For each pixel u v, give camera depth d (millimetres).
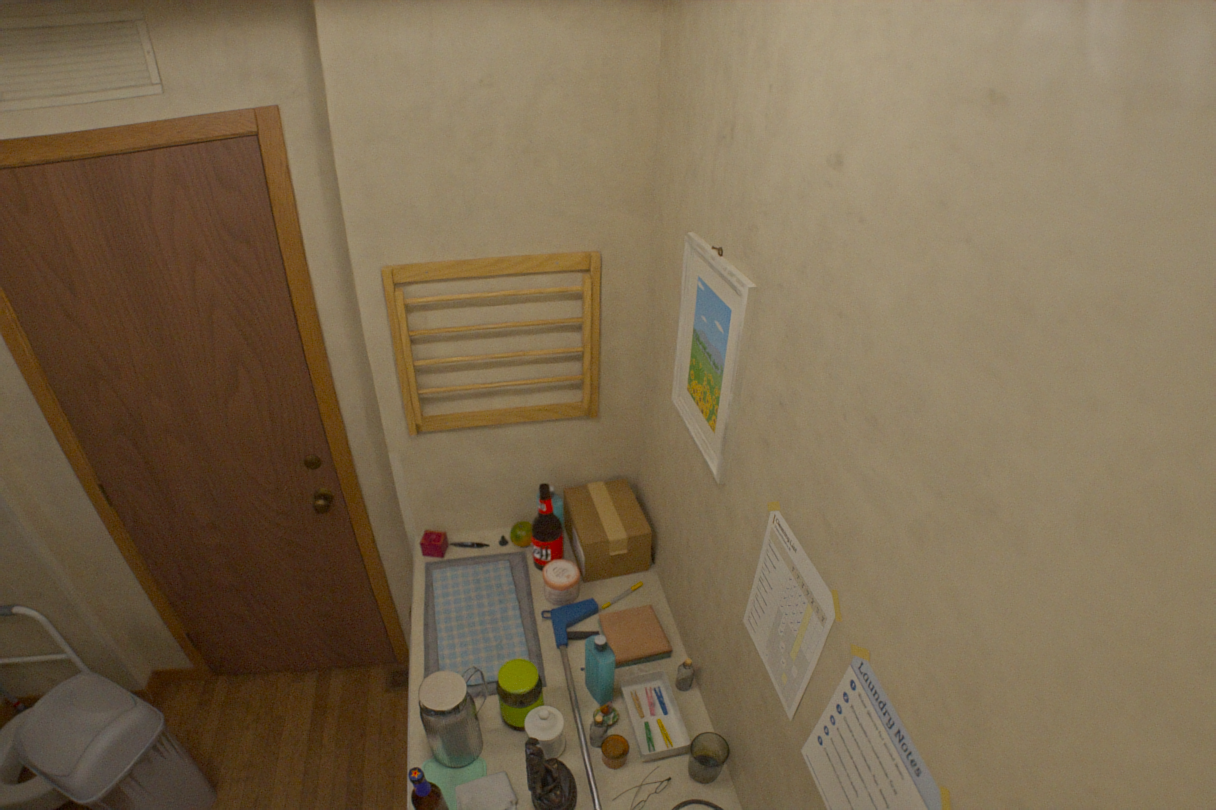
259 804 1880
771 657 963
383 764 2056
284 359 1615
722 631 1197
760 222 860
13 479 1592
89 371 1500
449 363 1507
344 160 1191
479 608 1564
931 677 565
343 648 2324
